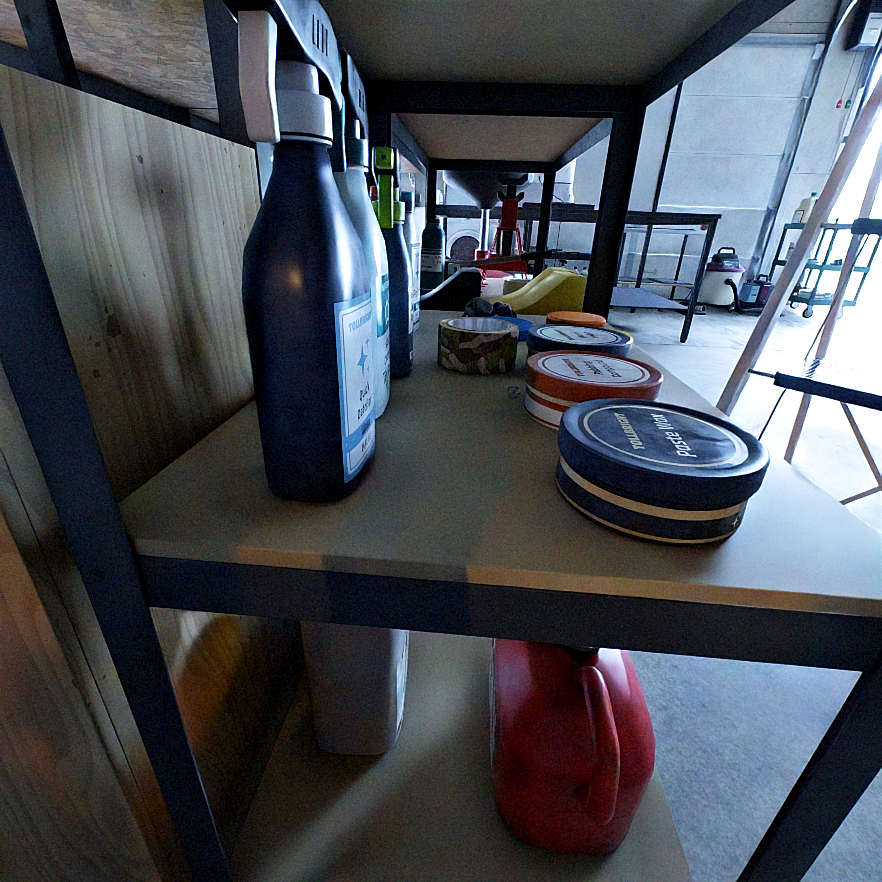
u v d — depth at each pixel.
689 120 4.607
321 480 0.279
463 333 0.538
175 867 0.433
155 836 0.399
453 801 0.519
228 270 0.457
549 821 0.452
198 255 0.406
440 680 0.656
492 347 0.542
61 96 0.266
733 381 0.857
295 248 0.230
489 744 0.578
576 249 5.177
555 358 0.451
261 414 0.269
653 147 3.892
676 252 5.108
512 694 0.479
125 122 0.314
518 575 0.243
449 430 0.401
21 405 0.220
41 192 0.258
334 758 0.556
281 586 0.258
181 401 0.396
